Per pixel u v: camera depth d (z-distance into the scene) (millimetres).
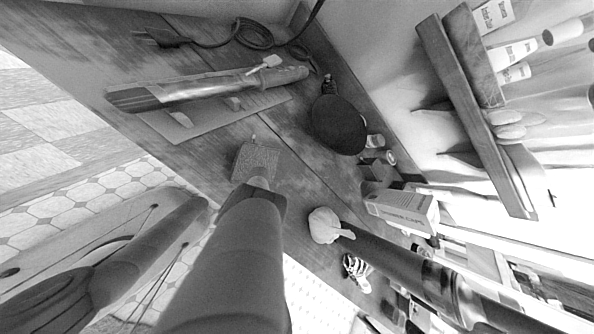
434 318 322
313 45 314
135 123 131
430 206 227
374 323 1146
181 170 141
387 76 284
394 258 154
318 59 330
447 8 187
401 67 260
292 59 293
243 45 229
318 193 235
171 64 162
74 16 127
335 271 213
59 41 118
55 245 419
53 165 549
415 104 290
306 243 198
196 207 69
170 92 119
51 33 117
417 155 372
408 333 211
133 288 477
